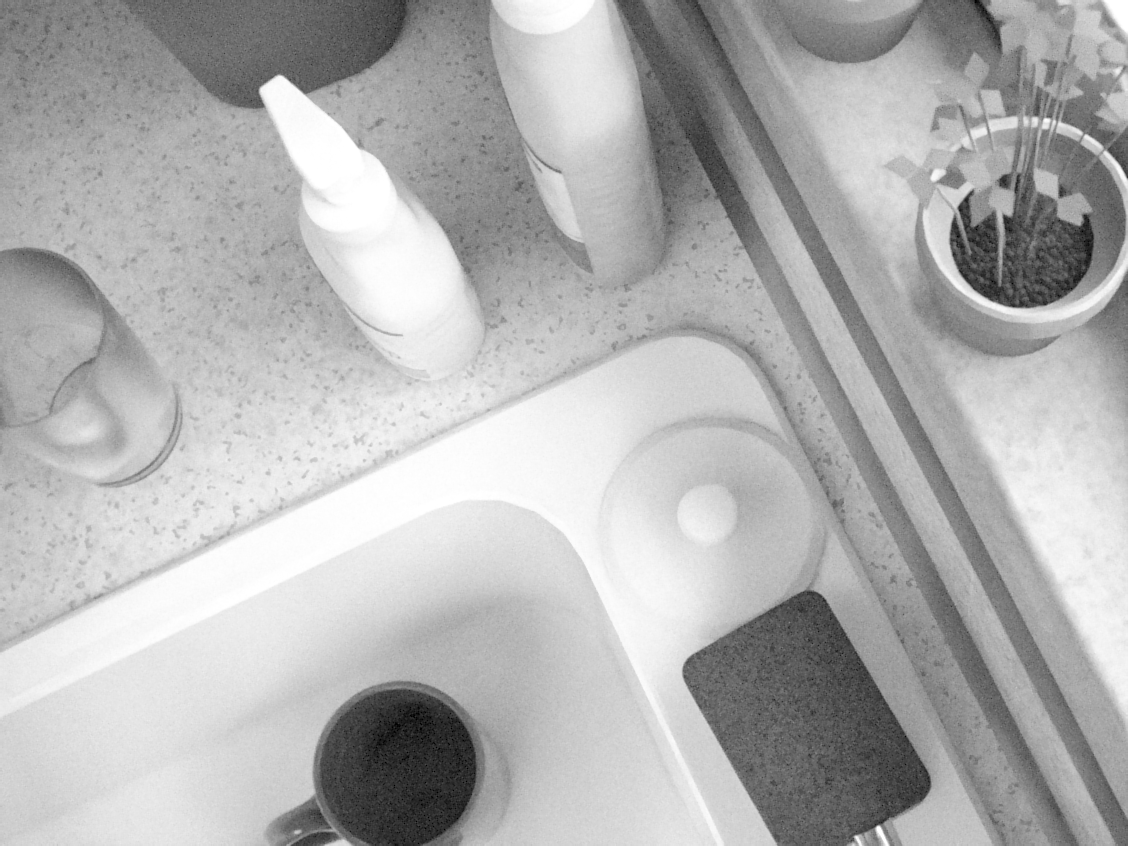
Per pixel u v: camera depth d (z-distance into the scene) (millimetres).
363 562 832
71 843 961
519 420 821
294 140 687
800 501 804
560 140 697
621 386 825
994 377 644
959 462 679
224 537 812
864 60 672
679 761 785
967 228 606
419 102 871
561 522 810
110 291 848
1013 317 579
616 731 978
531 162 742
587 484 814
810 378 834
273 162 864
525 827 971
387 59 877
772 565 797
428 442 821
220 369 837
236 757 972
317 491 822
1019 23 498
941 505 712
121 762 917
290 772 978
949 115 535
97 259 852
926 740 783
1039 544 629
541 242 852
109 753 897
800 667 760
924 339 649
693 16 767
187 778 968
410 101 871
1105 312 650
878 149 666
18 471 825
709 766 782
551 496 813
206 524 818
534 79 680
